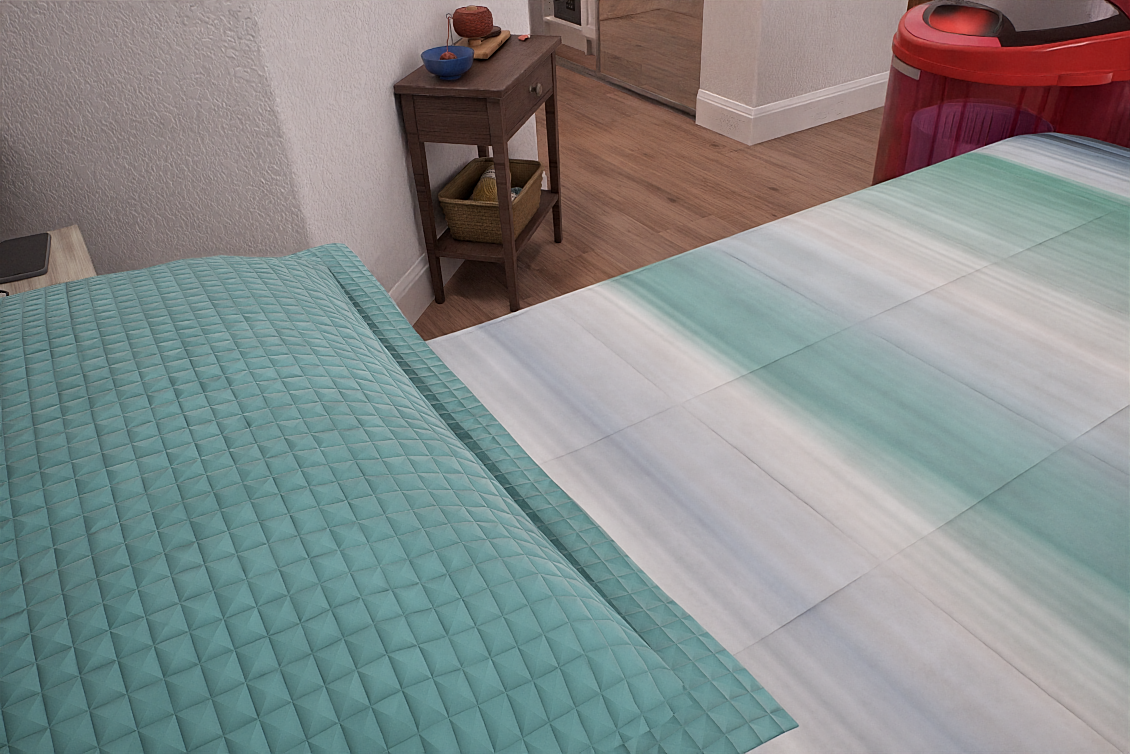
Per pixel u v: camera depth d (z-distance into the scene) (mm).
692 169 3134
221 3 1549
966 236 1251
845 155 3188
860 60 3439
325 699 399
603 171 3151
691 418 925
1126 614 694
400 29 2064
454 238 2342
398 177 2150
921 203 1350
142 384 541
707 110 3449
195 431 505
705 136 3410
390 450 524
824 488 828
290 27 1639
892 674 656
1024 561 743
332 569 439
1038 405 920
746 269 1195
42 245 1346
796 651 677
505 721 426
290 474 483
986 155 1504
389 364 670
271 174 1739
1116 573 729
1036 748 603
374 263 2084
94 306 646
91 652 391
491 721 423
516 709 429
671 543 776
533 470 634
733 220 2768
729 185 3001
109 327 608
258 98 1644
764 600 719
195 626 406
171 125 1734
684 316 1098
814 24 3208
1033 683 646
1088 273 1149
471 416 687
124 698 381
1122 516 783
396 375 639
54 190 1922
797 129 3411
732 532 785
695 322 1085
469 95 1987
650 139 3406
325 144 1808
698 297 1136
